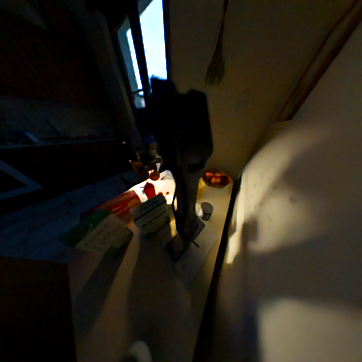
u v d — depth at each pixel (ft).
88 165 5.098
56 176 4.282
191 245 1.032
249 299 0.465
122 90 4.355
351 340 0.186
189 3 1.723
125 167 6.958
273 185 0.712
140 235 1.132
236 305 0.533
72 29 3.657
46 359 0.931
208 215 1.220
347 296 0.211
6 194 3.430
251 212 0.873
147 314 0.663
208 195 1.835
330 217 0.301
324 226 0.306
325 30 1.102
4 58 2.902
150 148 1.121
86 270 0.849
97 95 4.836
